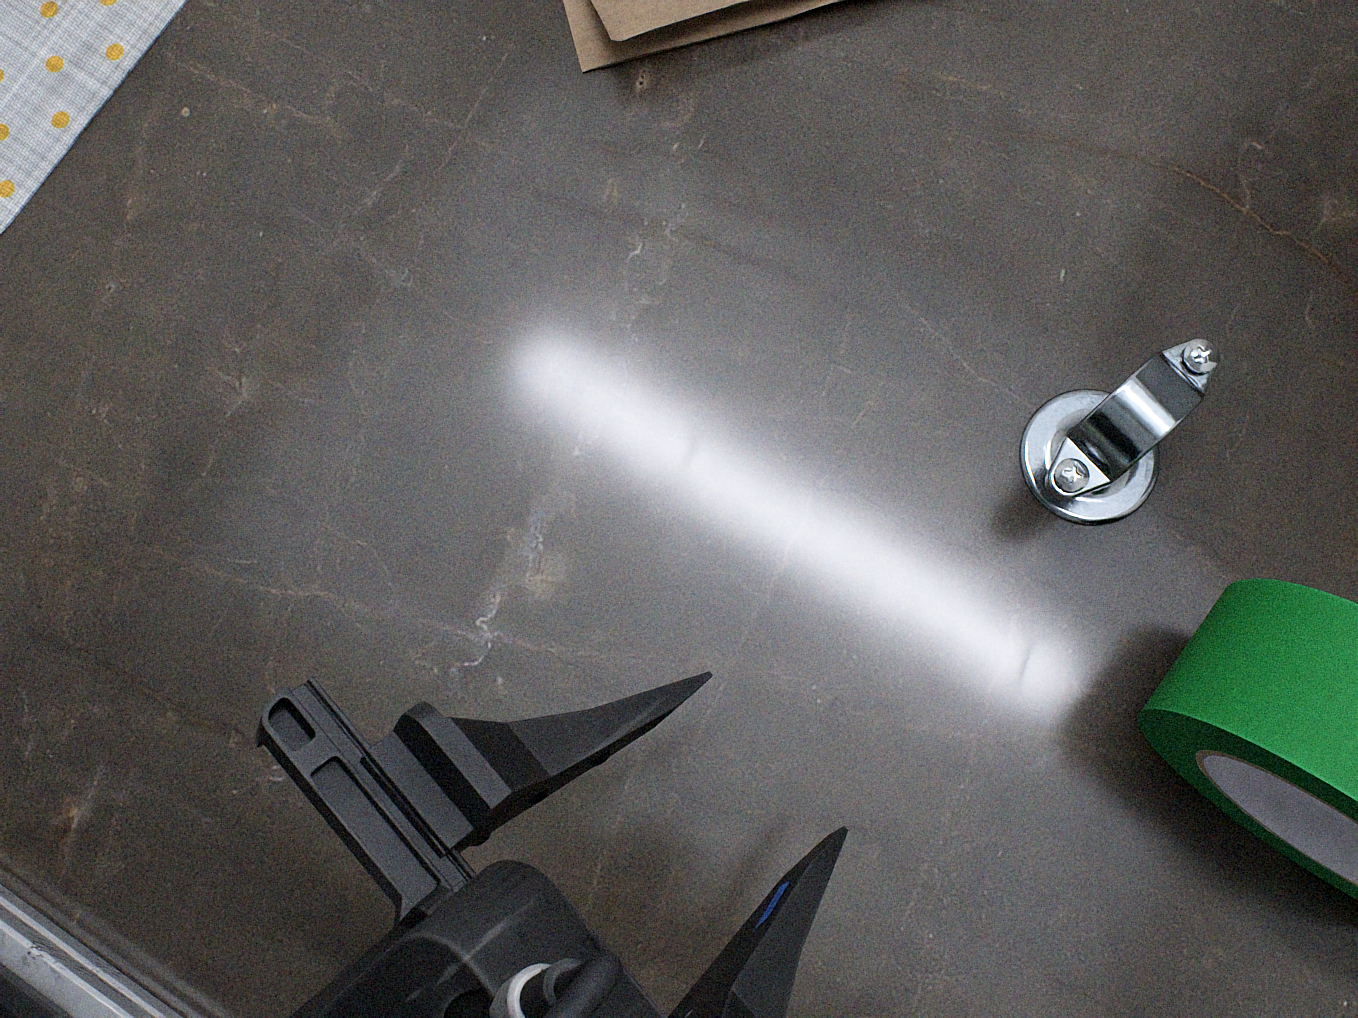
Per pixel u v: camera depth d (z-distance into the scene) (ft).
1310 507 1.661
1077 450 1.486
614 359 1.712
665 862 1.604
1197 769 1.506
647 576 1.664
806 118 1.763
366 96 1.781
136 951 1.599
